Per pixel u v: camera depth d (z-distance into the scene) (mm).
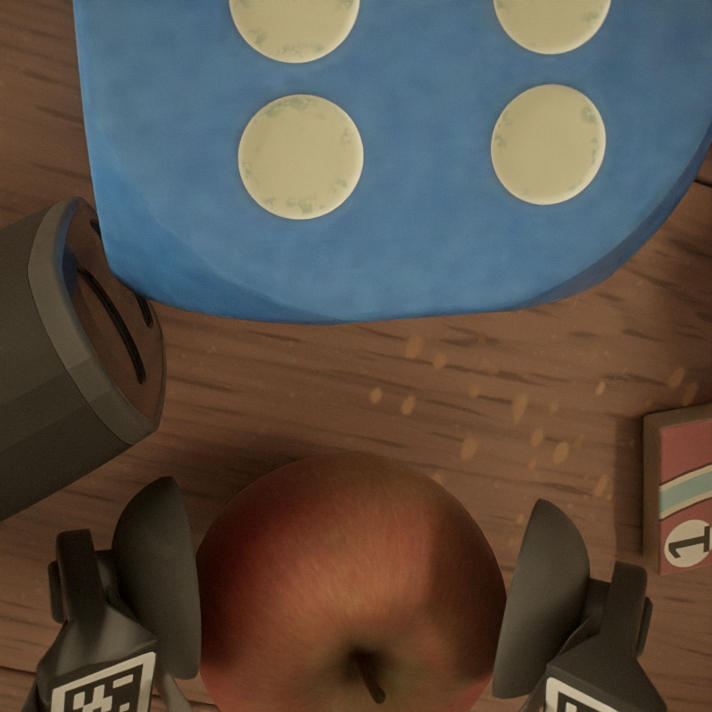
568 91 134
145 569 180
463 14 127
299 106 129
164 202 130
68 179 214
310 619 186
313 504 195
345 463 207
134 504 191
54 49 204
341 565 187
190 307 148
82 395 145
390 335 237
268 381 236
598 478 259
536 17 130
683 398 254
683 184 144
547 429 252
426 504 198
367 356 238
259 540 193
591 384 250
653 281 243
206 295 141
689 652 284
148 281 147
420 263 138
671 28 132
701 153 142
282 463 244
